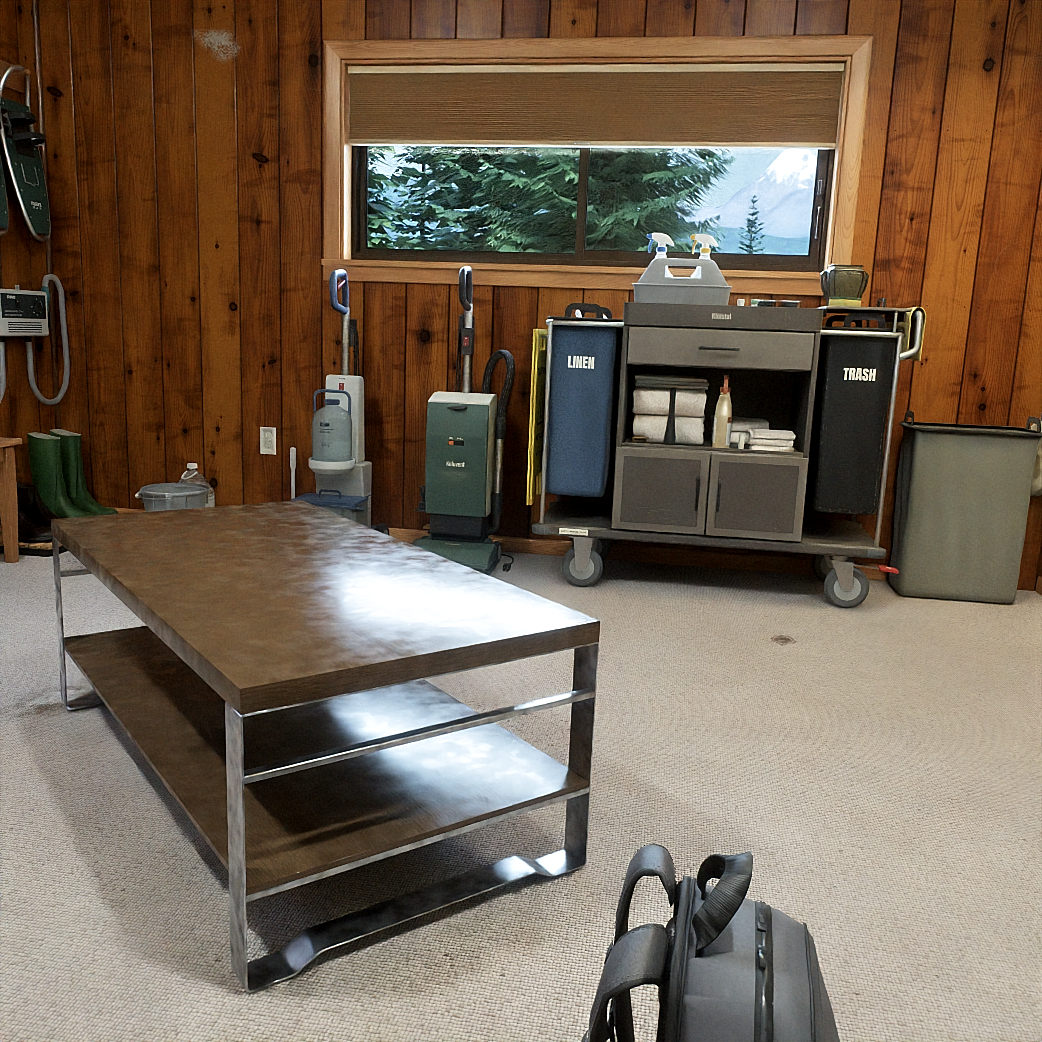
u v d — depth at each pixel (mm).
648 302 3217
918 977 1402
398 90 3748
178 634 1423
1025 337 3505
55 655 2577
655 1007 1318
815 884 1631
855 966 1421
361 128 3801
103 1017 1260
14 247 3880
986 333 3525
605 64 3597
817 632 3039
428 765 1653
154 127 3912
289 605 1584
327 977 1353
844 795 1955
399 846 1411
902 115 3439
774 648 2866
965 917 1553
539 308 3781
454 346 3866
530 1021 1282
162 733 1739
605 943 1452
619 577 3627
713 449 3242
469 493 3614
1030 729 2331
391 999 1314
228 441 4107
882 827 1832
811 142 3530
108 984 1322
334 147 3788
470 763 1667
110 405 4169
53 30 3905
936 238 3494
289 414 4038
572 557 3448
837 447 3208
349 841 1402
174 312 4040
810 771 2058
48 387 4150
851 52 3419
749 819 1843
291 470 3985
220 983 1332
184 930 1444
